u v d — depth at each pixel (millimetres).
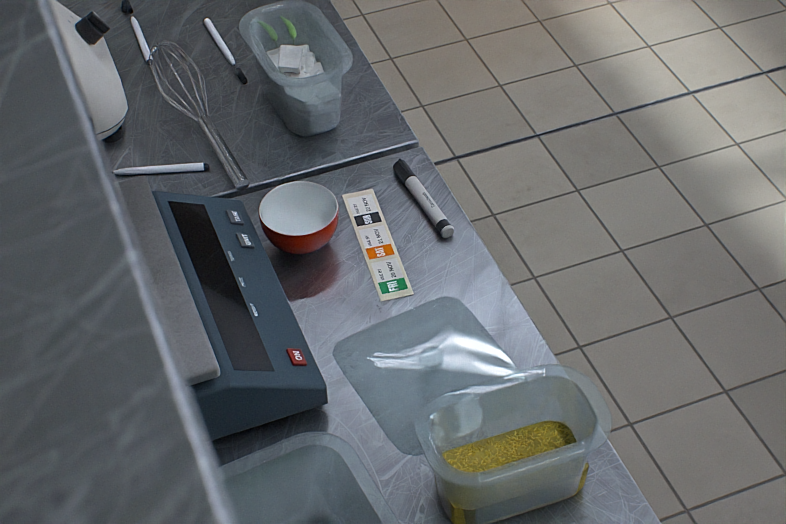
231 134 1624
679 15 3250
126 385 218
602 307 2553
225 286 1338
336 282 1439
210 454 209
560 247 2674
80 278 236
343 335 1383
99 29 1602
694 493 2241
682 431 2335
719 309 2544
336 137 1616
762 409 2367
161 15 1811
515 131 2940
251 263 1390
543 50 3156
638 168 2843
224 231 1415
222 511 200
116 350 223
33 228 245
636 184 2806
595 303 2561
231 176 1547
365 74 1707
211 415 1243
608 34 3198
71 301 232
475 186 2811
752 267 2623
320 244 1437
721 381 2415
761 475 2265
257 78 1705
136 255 241
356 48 1748
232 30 1783
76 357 222
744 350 2468
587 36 3194
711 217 2729
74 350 223
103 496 202
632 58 3127
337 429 1295
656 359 2456
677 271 2619
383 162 1581
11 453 208
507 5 3294
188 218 1405
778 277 2602
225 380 1229
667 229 2706
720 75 3073
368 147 1602
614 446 2315
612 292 2581
